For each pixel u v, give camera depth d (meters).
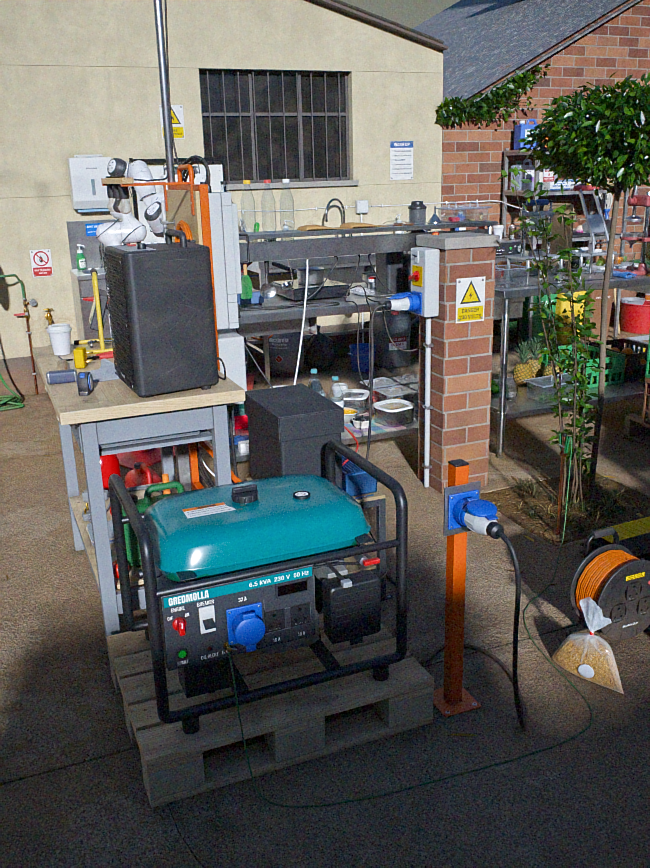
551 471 4.205
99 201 5.715
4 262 5.700
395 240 3.811
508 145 6.978
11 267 5.726
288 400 2.826
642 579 2.583
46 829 1.976
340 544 2.187
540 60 6.803
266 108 6.202
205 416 2.561
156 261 2.342
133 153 5.834
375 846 1.901
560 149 3.225
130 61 5.663
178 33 5.734
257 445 2.910
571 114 3.143
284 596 2.086
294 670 2.336
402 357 6.486
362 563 2.196
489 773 2.121
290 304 3.809
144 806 2.041
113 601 2.599
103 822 1.993
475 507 2.101
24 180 5.609
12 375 5.912
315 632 2.272
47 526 3.709
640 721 2.301
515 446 4.595
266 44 5.984
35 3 5.347
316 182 6.377
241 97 6.109
